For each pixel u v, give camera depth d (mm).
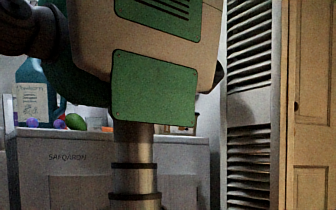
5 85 1820
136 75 950
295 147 1710
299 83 1691
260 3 1310
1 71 1805
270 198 1302
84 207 1355
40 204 1304
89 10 834
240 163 1472
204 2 1070
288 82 1244
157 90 1007
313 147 1775
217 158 1839
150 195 1065
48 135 1297
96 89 949
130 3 899
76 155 1355
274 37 1231
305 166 1764
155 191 1101
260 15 1281
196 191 1613
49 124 1384
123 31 901
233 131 1480
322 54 1750
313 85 1737
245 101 1379
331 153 1849
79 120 1523
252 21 1386
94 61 866
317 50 1730
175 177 1547
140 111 972
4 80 1816
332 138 1842
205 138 1648
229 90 1477
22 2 824
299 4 1649
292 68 1247
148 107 990
